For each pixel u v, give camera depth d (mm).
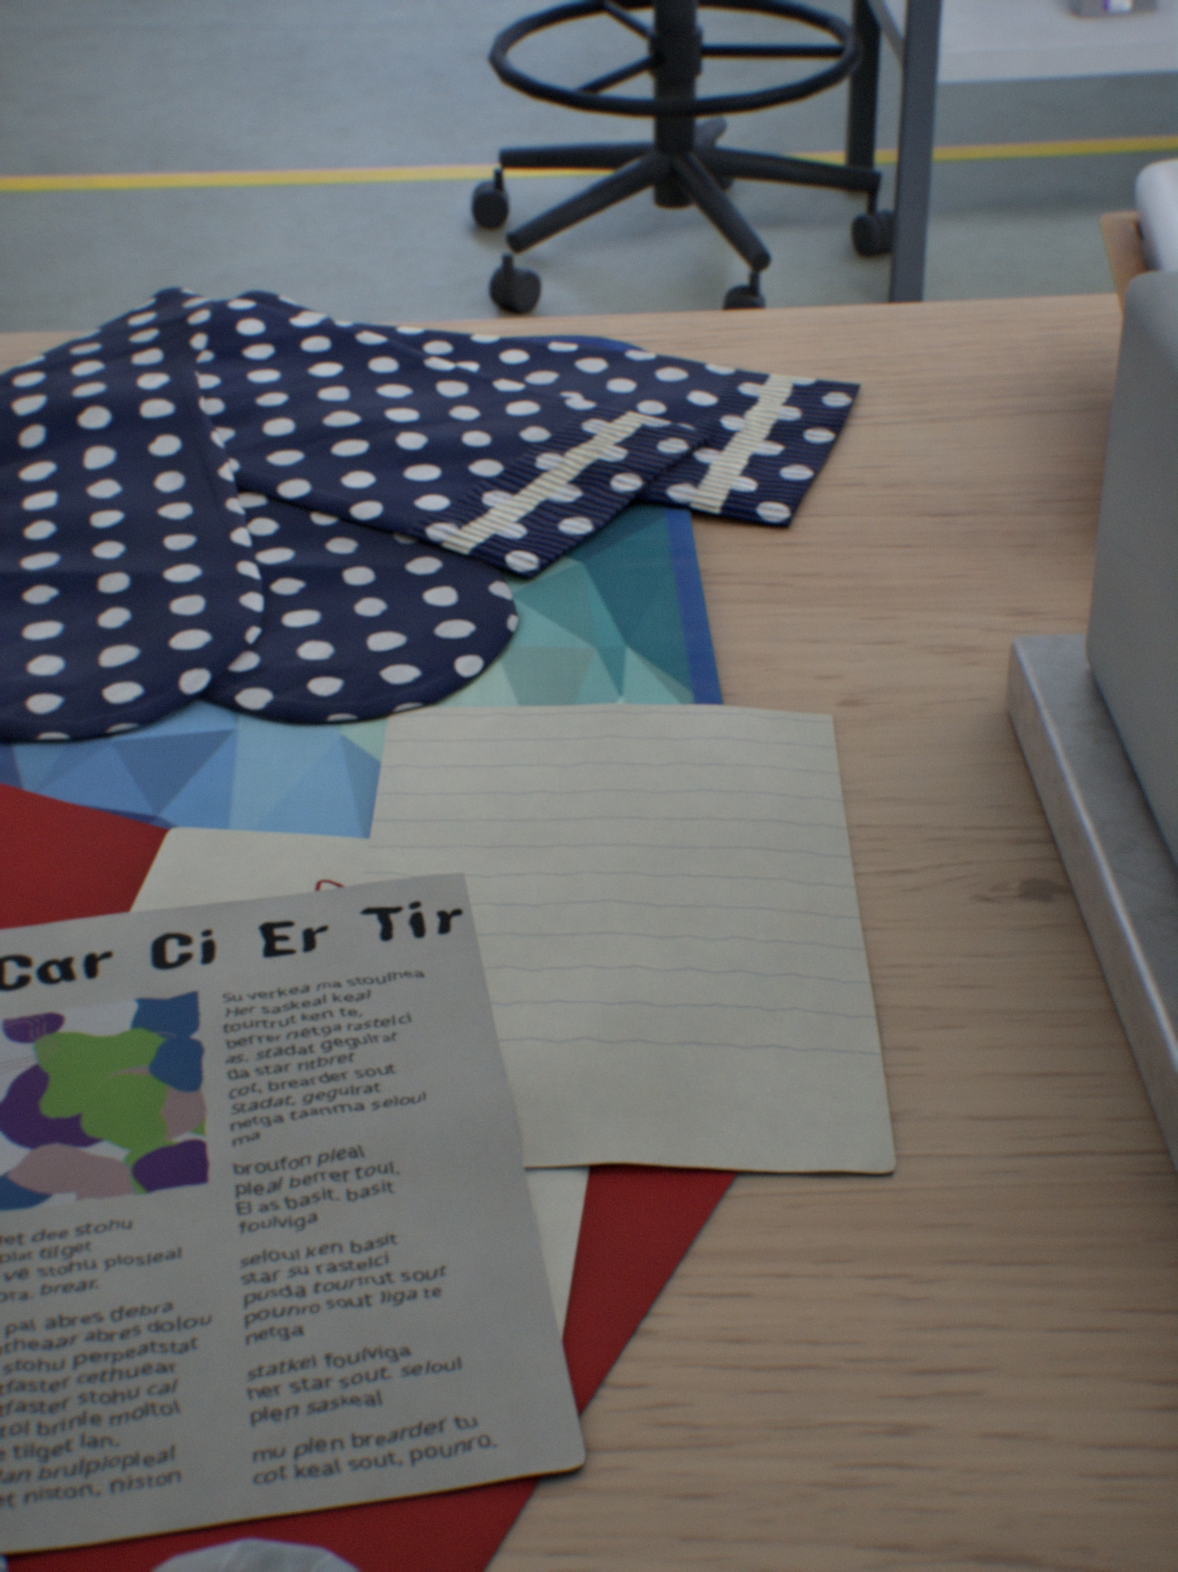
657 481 516
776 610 478
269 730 441
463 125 3535
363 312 2972
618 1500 297
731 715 441
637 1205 338
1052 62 2778
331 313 2971
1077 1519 294
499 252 3126
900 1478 299
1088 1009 373
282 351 565
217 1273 328
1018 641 436
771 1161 345
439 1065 359
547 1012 368
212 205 3283
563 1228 334
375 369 557
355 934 385
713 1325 320
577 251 3123
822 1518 294
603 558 493
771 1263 329
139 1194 340
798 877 400
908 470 528
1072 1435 304
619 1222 336
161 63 3794
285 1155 344
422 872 400
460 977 375
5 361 585
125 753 435
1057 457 531
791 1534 292
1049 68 2781
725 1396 310
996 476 524
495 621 467
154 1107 354
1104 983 378
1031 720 422
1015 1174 343
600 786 422
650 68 2920
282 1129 349
